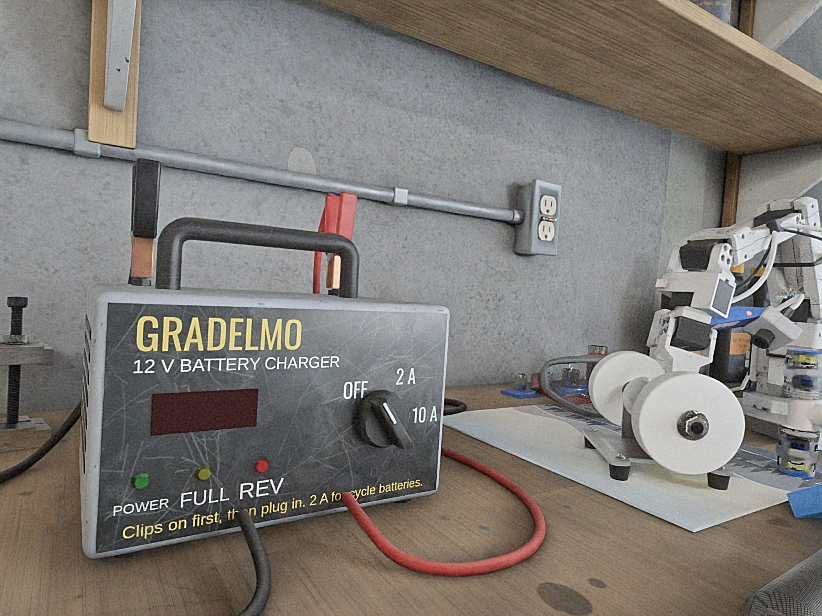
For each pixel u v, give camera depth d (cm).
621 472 41.0
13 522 29.3
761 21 110.8
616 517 34.9
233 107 60.0
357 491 31.6
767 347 51.7
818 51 134.4
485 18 62.7
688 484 41.5
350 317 30.7
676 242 107.2
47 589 23.5
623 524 33.9
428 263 75.5
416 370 33.3
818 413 44.7
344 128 67.4
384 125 70.4
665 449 38.2
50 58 50.9
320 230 45.3
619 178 96.7
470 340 80.5
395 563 27.4
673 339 50.0
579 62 72.9
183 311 25.8
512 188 83.1
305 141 64.7
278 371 28.6
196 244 58.8
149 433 25.4
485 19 63.0
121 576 24.8
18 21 49.5
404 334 32.7
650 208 102.1
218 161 57.7
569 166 89.5
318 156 65.7
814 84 77.1
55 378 52.7
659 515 35.3
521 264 85.1
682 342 49.8
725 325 52.5
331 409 30.4
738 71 72.8
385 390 31.9
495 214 79.0
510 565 27.4
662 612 24.6
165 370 25.6
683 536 32.8
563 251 90.1
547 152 86.6
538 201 80.7
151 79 55.5
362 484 31.8
